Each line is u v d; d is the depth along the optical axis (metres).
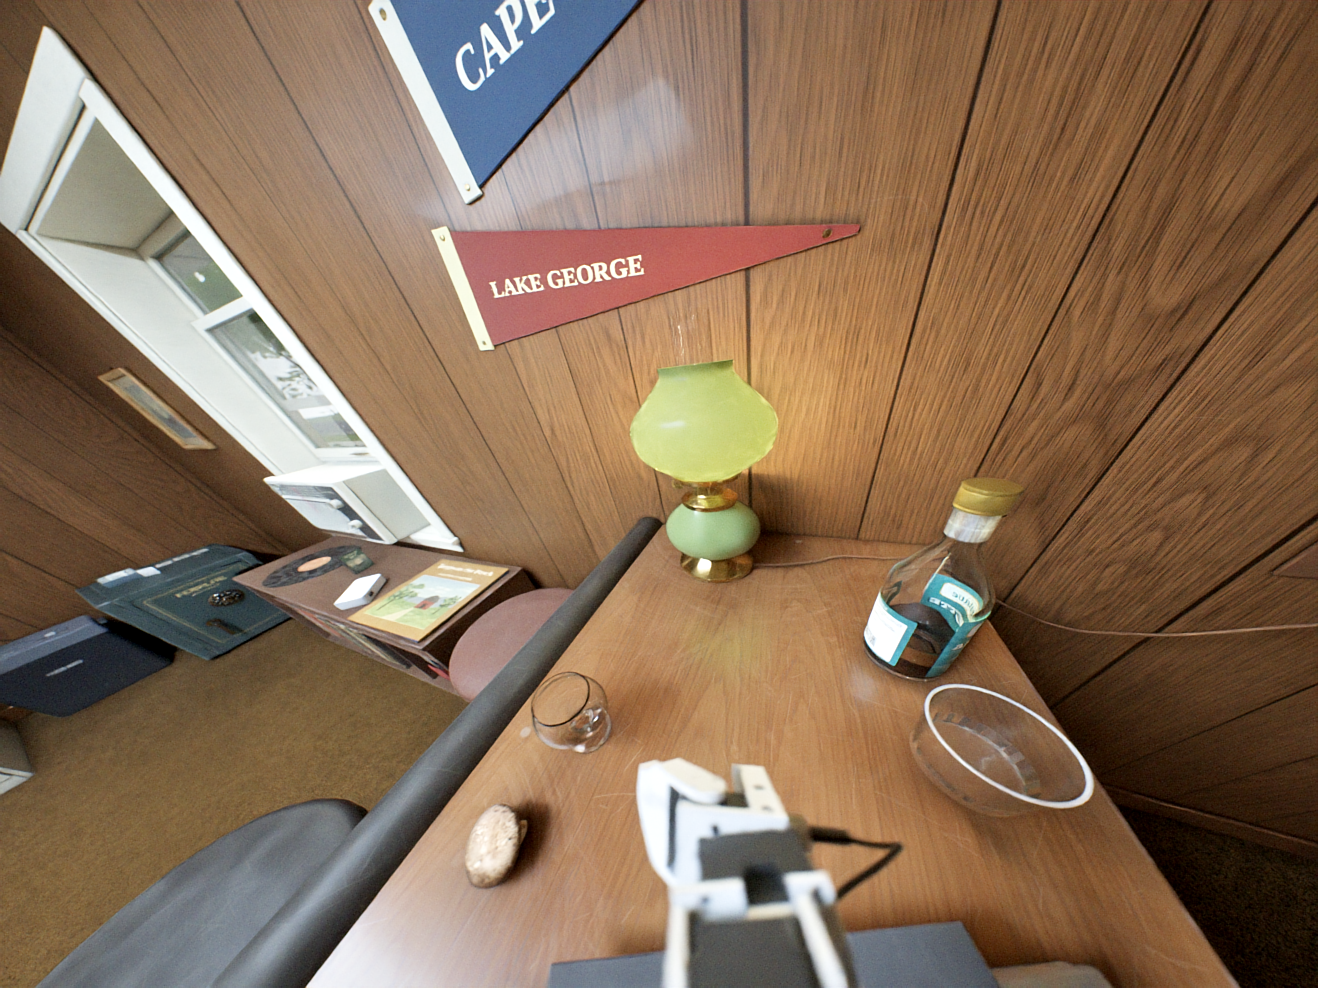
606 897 0.217
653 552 0.609
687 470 0.358
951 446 0.425
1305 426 0.310
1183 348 0.306
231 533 1.925
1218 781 0.631
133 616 1.395
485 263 0.480
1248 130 0.233
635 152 0.351
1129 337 0.313
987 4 0.236
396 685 1.343
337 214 0.516
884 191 0.308
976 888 0.202
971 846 0.218
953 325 0.351
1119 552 0.435
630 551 0.599
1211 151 0.242
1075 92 0.246
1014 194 0.284
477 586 0.966
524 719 0.338
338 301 0.631
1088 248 0.289
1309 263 0.257
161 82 0.480
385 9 0.344
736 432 0.322
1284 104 0.223
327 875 0.232
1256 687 0.488
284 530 1.871
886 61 0.265
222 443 1.332
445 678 1.203
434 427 0.777
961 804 0.238
